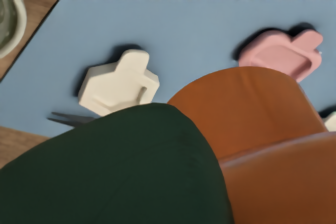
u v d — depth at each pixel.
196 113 0.168
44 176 0.086
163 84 0.586
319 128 0.166
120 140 0.086
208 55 0.570
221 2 0.532
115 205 0.077
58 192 0.082
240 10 0.541
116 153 0.084
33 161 0.090
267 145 0.115
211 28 0.549
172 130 0.084
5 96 0.568
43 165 0.088
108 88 0.573
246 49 0.563
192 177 0.077
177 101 0.175
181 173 0.078
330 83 0.618
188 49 0.562
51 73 0.558
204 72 0.584
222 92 0.169
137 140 0.084
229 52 0.571
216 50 0.568
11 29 0.496
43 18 0.520
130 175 0.080
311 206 0.089
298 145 0.108
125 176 0.080
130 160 0.082
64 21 0.522
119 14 0.525
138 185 0.078
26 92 0.568
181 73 0.580
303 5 0.547
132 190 0.078
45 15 0.518
